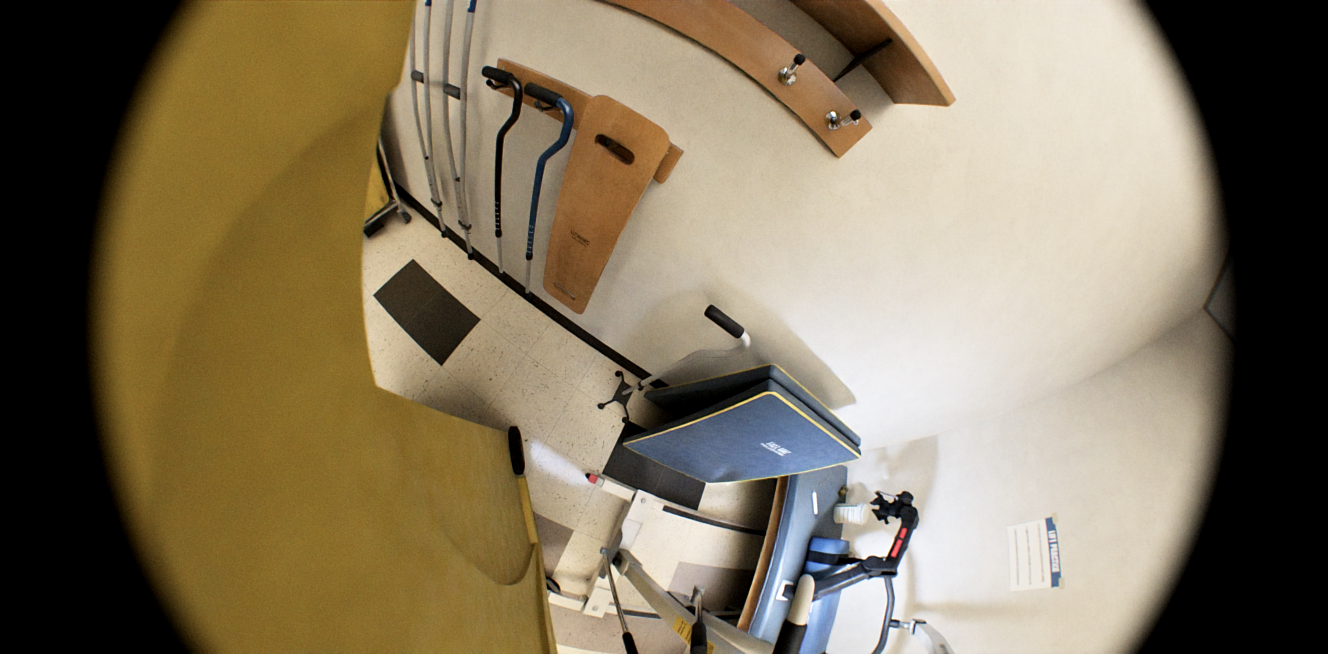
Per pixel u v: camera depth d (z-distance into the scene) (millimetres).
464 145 499
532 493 802
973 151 161
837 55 195
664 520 1001
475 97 423
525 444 886
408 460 107
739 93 312
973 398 479
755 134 360
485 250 1000
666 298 789
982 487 366
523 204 698
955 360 447
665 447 928
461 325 940
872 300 489
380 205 689
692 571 907
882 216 351
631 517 827
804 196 407
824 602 447
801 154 351
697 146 418
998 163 136
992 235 216
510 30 272
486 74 314
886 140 253
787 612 503
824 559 577
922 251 343
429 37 227
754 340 775
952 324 393
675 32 255
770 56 234
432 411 168
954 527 382
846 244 433
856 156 303
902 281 414
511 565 292
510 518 430
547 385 1052
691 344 923
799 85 252
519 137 508
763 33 208
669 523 1003
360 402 58
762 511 1270
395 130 557
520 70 343
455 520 153
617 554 689
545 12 242
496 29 267
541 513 777
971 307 333
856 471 1029
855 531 791
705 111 359
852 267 461
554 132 478
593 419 1090
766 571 653
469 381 868
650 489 1053
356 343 60
